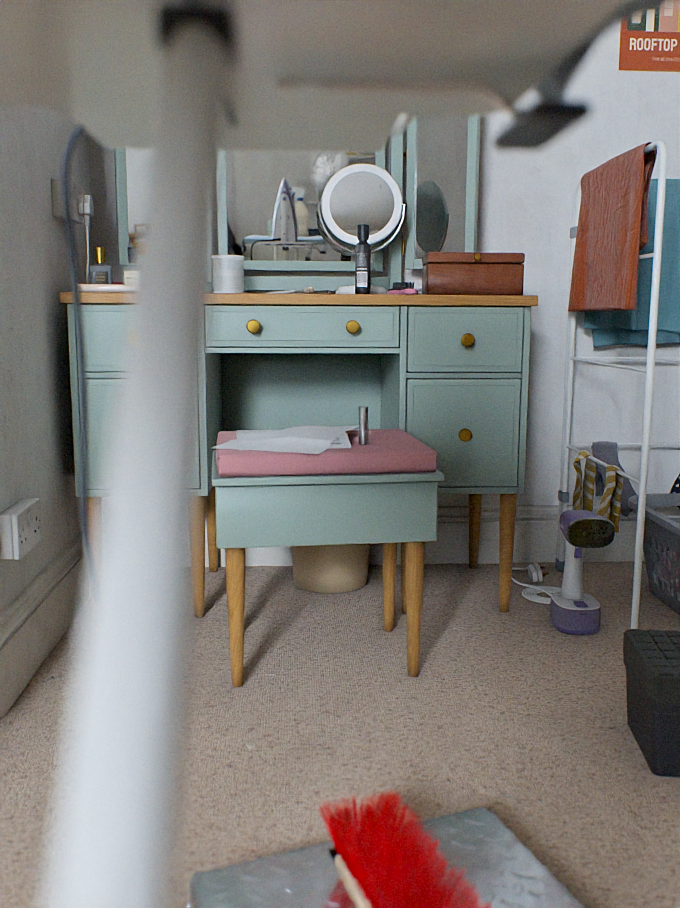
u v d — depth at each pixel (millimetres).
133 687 197
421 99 535
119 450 235
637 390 2435
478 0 367
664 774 1332
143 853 180
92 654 203
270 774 1333
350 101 541
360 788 1295
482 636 1912
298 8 378
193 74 327
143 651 202
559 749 1415
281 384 2351
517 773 1340
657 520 2039
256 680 1676
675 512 2486
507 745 1427
